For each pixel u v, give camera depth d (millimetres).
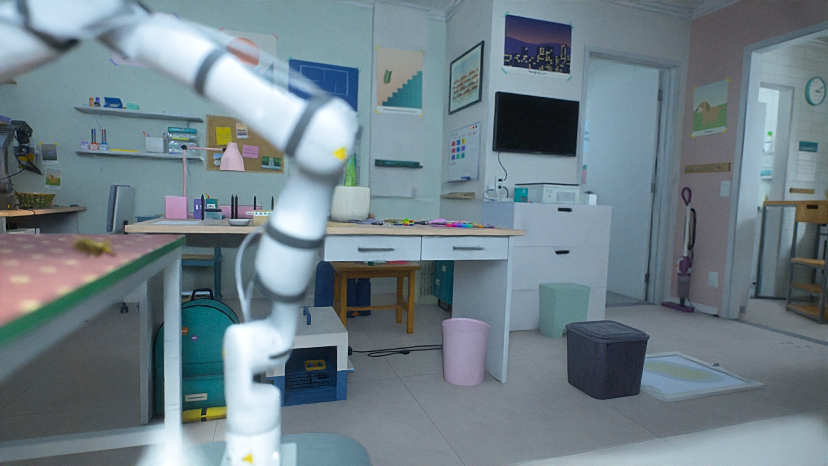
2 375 412
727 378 2309
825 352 2822
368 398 1952
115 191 2962
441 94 4178
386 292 4156
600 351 1984
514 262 2992
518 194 3018
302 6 3722
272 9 3649
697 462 230
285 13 3684
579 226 3138
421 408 1875
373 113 3926
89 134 3316
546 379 2232
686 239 3861
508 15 3350
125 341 2582
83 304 590
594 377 2013
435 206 4251
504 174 3449
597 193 4785
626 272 4373
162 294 1879
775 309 4027
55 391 1917
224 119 3594
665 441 1676
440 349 2630
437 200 4252
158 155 3280
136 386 1993
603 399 2015
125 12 558
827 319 3711
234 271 3720
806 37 3125
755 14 3409
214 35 465
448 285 3424
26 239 1010
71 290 530
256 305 3528
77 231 3292
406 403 1916
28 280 567
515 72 3407
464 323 2308
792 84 4381
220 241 2225
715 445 248
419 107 4056
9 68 533
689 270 3846
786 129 4455
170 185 3515
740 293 3612
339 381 1910
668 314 3697
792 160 4484
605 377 1999
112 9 537
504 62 3370
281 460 950
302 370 2220
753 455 239
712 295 3717
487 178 3405
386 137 3982
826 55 4518
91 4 523
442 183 4201
